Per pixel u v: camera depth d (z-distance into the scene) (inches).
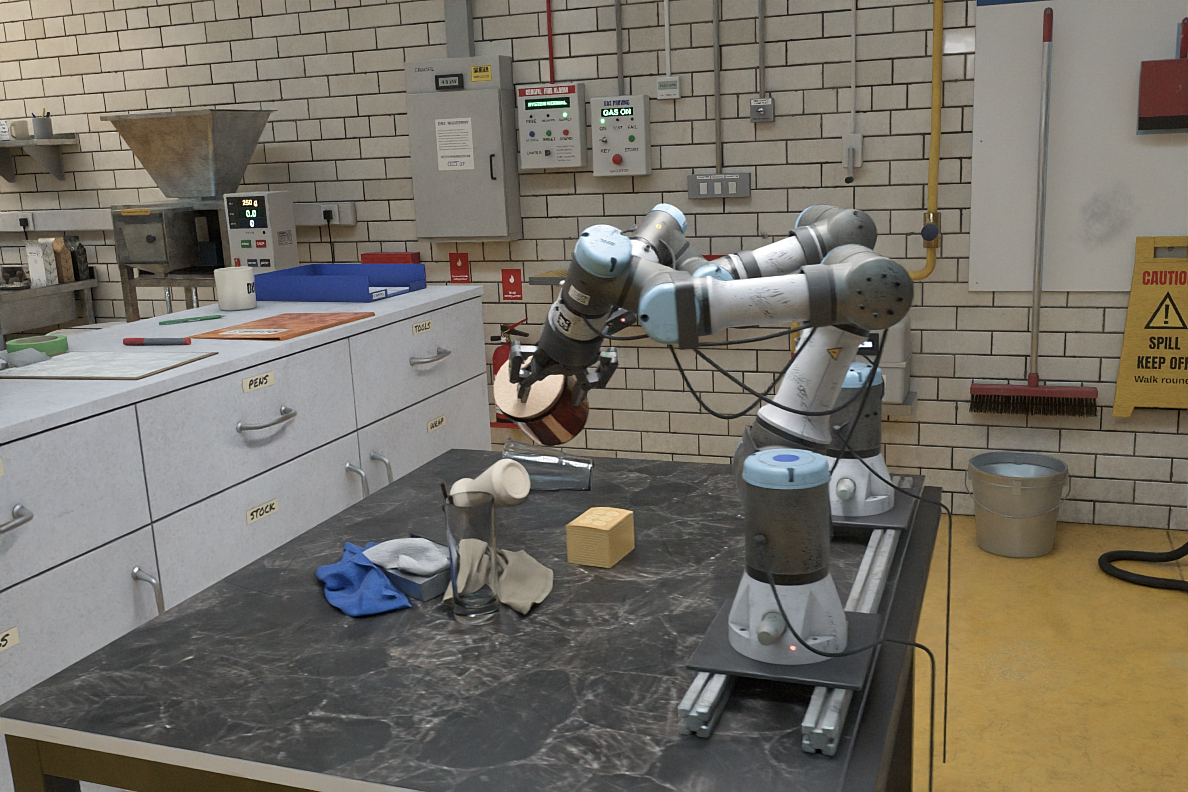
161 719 47.17
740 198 168.43
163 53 199.12
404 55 182.72
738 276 62.52
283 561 64.99
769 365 172.54
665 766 41.88
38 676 63.00
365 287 103.09
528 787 40.92
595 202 176.69
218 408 76.25
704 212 170.85
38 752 48.33
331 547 66.94
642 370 180.14
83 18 203.56
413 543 60.36
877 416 63.90
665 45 166.90
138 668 52.05
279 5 188.81
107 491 67.25
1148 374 151.41
